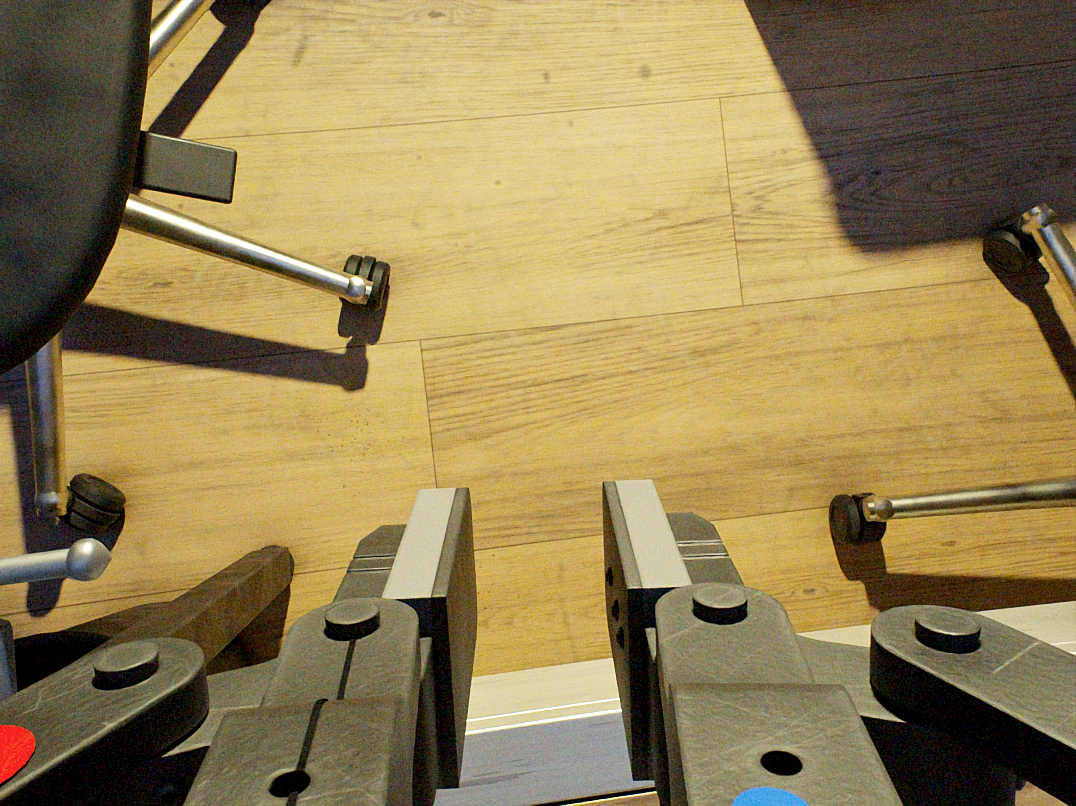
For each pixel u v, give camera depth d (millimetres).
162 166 612
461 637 112
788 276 1120
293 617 1056
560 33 1102
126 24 542
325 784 60
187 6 953
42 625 1032
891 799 56
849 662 90
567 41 1103
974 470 1134
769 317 1116
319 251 1070
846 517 1065
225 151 623
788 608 1108
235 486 1054
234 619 773
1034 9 1156
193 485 1050
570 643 1084
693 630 86
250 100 1067
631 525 114
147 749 79
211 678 92
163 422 1049
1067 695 75
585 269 1097
